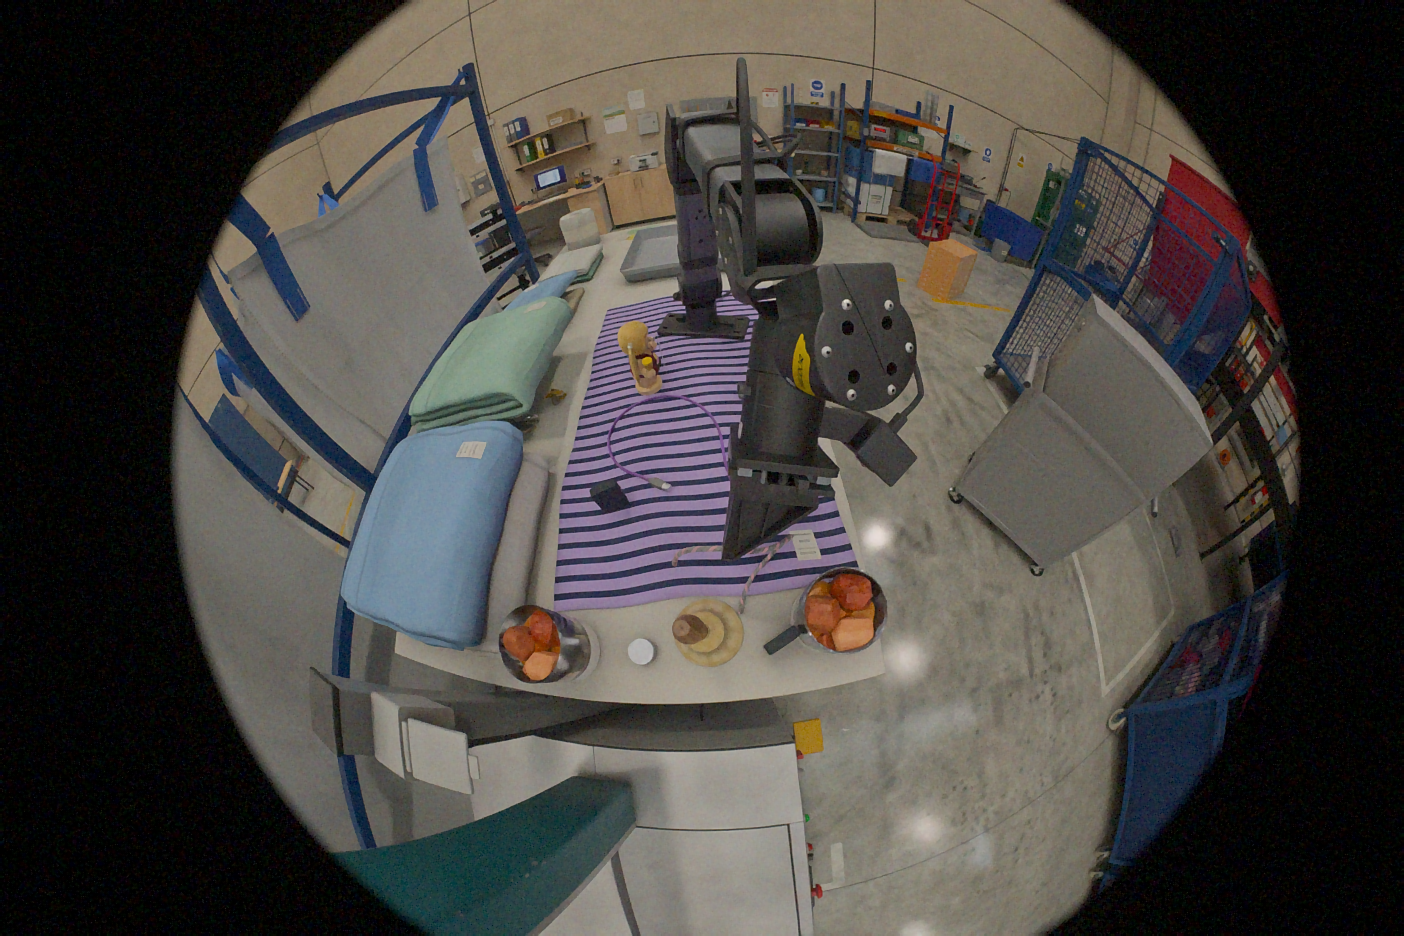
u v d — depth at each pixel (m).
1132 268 0.865
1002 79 1.424
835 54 1.890
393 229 0.506
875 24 1.325
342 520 1.395
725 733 0.441
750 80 2.325
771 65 2.121
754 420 0.228
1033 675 0.872
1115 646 0.790
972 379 1.832
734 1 1.210
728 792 0.308
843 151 3.220
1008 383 1.819
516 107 1.983
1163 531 1.032
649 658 0.327
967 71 1.574
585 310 0.757
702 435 0.508
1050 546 0.984
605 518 0.438
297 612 0.212
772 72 2.216
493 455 0.345
